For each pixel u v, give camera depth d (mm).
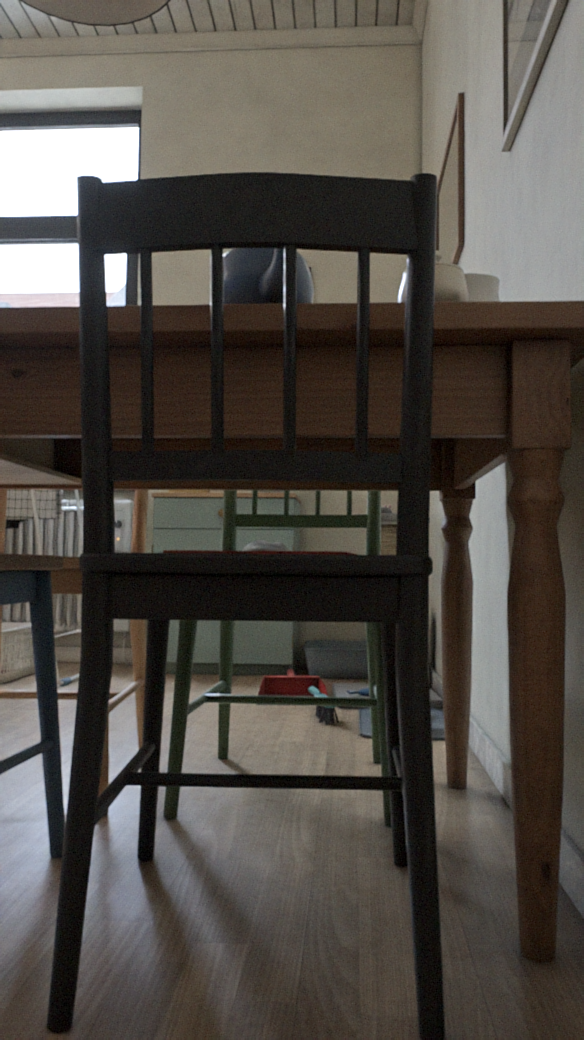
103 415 815
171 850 1242
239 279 1004
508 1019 787
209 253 3636
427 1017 748
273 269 967
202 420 968
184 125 3675
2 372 988
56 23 3592
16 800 1494
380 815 1427
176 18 3552
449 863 1200
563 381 920
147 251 793
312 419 960
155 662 1176
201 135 3667
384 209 788
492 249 1771
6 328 924
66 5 1548
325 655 3133
